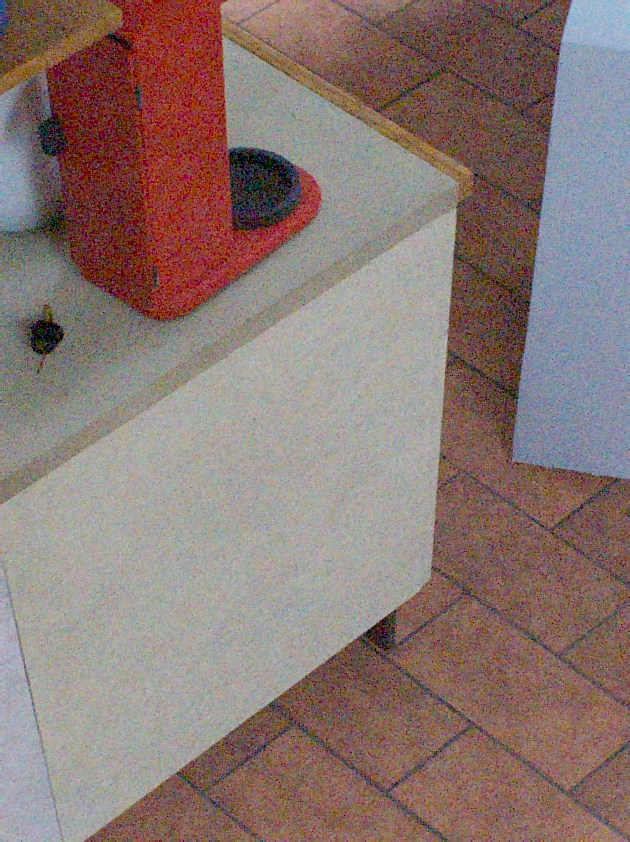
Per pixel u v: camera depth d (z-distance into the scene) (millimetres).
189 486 2382
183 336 2234
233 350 2265
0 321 2247
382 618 2967
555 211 2789
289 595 2724
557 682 3023
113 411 2183
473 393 3326
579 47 2561
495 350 3377
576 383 3056
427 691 3018
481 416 3300
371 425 2584
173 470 2337
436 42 3788
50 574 2300
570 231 2813
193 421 2301
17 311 2255
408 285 2431
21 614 2311
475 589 3115
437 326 2539
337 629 2889
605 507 3200
